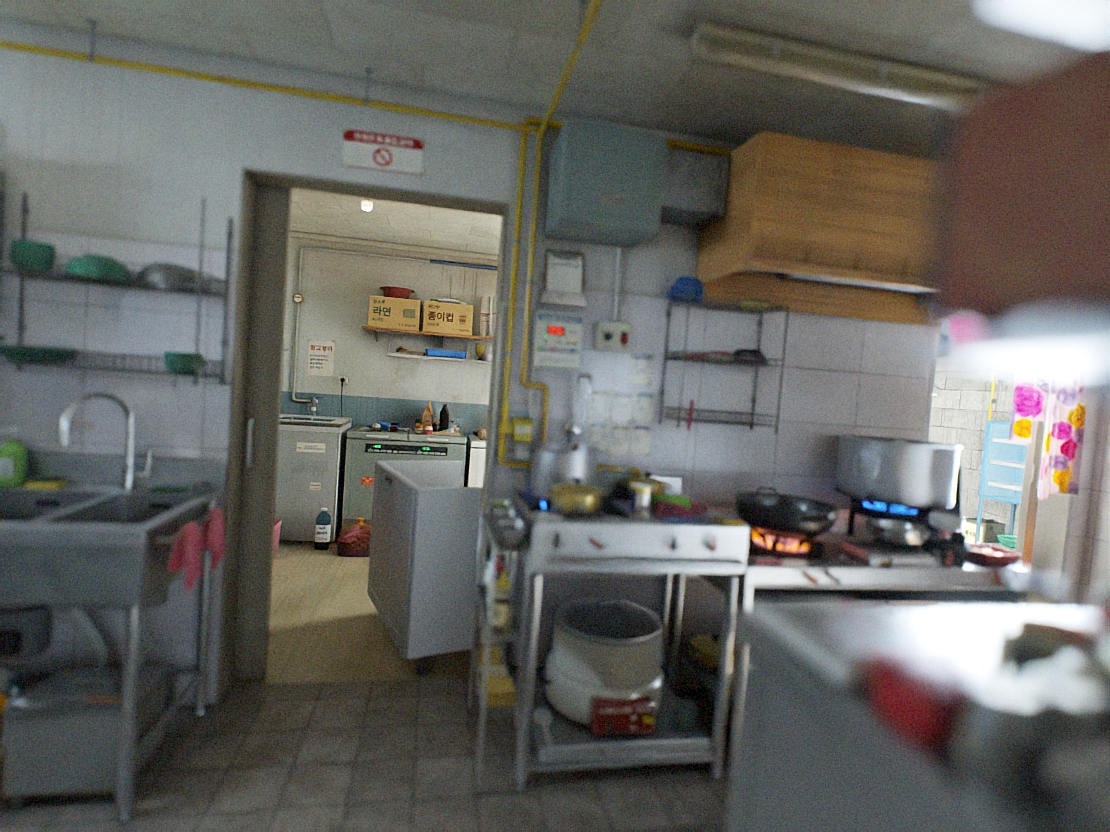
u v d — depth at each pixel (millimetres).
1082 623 973
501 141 2325
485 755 2056
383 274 4935
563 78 1852
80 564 1573
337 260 4857
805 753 719
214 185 2133
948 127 505
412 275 4982
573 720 2069
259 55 2088
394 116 2240
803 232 2113
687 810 1857
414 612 2505
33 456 2051
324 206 3972
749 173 2121
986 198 465
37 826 1609
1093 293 385
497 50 1946
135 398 2125
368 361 4954
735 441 2603
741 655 2014
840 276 2147
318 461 4313
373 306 4643
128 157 2074
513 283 2310
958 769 547
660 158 2137
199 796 1763
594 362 2454
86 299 2075
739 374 2587
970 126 484
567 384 2437
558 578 2480
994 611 1001
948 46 1748
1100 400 2989
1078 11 471
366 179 2234
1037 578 607
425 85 2216
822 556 2336
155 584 1752
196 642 2215
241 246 2163
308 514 4322
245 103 2137
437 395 5084
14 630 1809
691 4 1645
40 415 2069
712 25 1717
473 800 1831
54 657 2124
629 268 2459
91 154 2052
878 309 2682
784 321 2614
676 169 2239
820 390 2671
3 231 2014
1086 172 394
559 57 1960
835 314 2640
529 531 1914
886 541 2160
